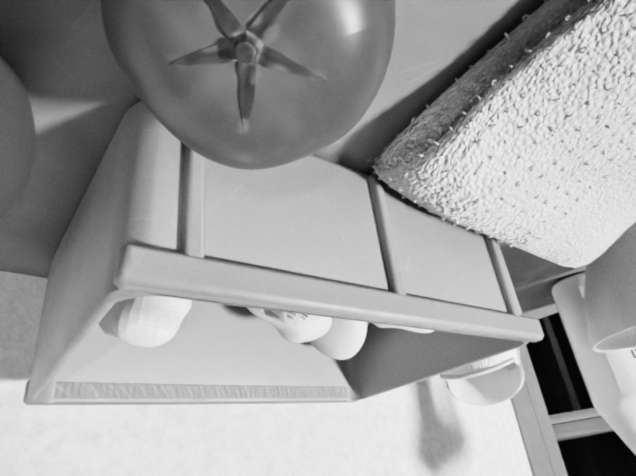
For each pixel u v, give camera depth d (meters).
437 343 0.289
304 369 0.318
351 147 0.198
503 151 0.174
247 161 0.105
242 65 0.089
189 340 0.275
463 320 0.199
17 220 0.211
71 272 0.176
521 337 0.228
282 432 0.326
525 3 0.146
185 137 0.103
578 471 3.889
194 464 0.277
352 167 0.210
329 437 0.351
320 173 0.190
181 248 0.133
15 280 0.256
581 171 0.198
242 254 0.146
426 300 0.189
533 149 0.177
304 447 0.333
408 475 0.387
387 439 0.390
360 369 0.338
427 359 0.292
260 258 0.150
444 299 0.204
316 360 0.328
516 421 0.536
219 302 0.135
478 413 0.493
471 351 0.268
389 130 0.191
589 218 0.223
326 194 0.186
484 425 0.491
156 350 0.260
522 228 0.213
